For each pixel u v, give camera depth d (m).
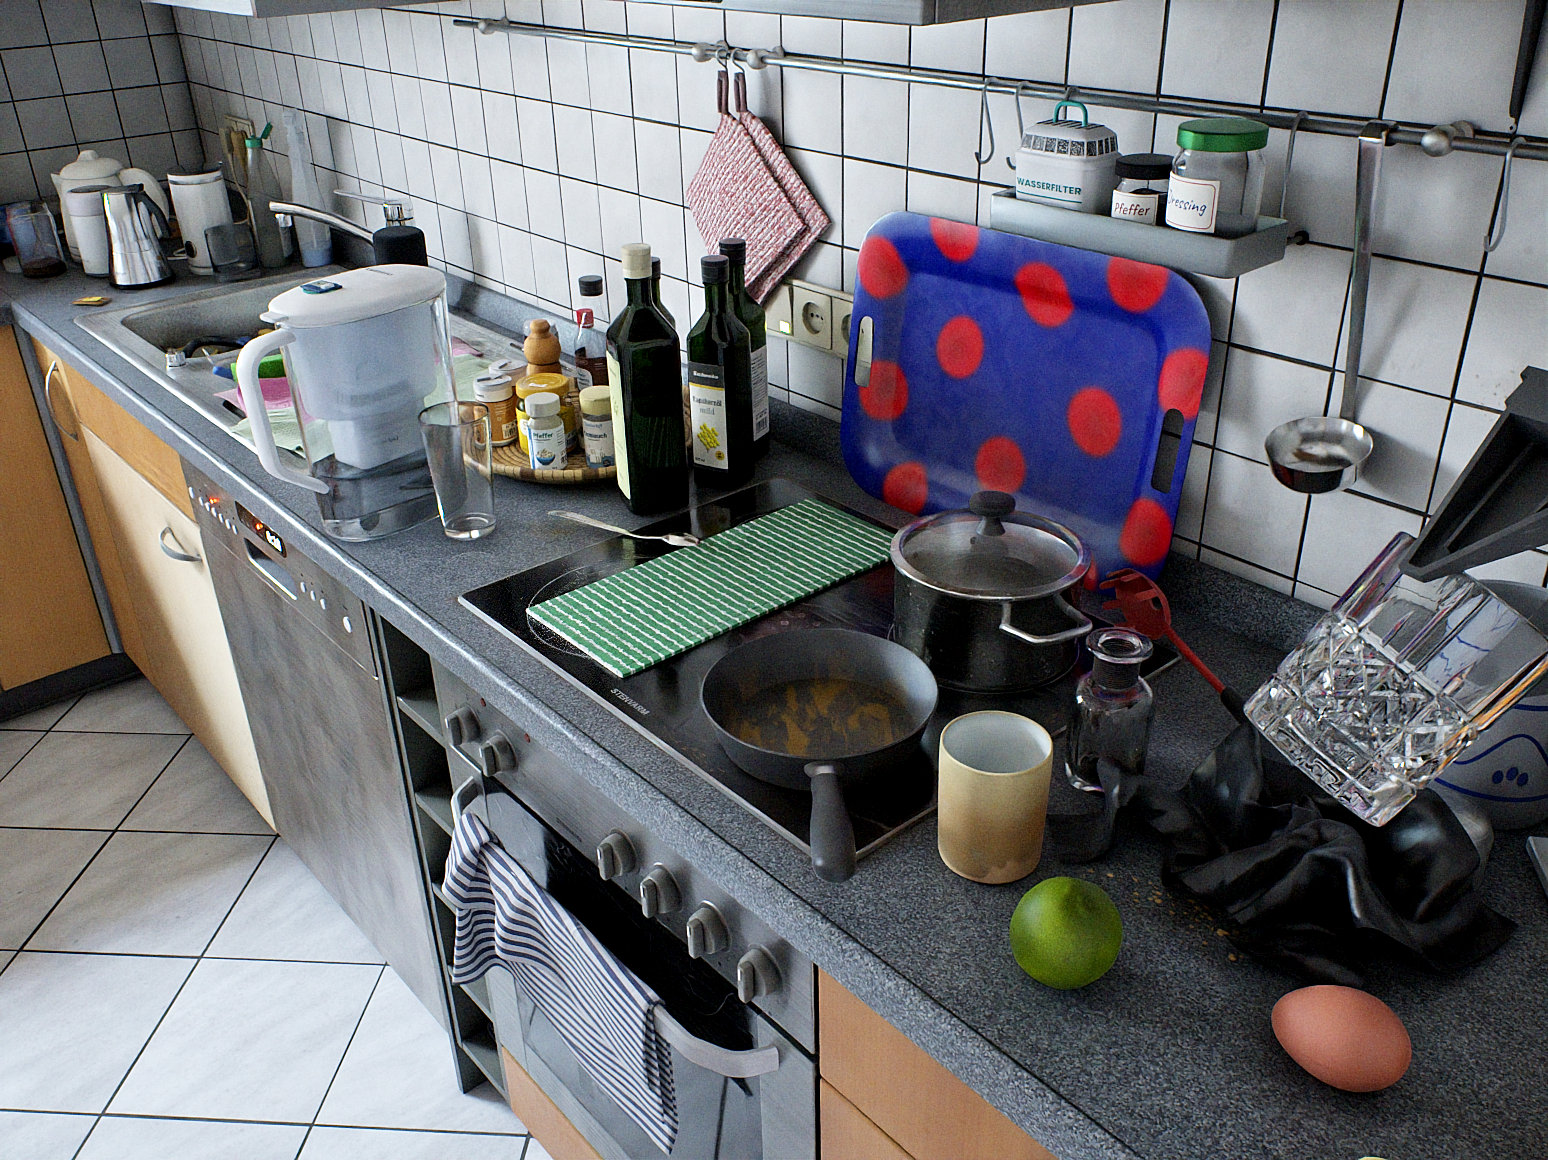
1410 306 1.072
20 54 2.807
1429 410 1.088
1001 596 1.137
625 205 1.867
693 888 1.110
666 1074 1.184
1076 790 1.069
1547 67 0.943
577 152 1.917
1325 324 1.132
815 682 1.203
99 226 2.512
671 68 1.692
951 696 1.186
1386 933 0.842
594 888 1.276
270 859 2.353
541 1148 1.803
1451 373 1.064
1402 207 1.051
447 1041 1.974
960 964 0.904
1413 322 1.074
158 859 2.361
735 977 1.105
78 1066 1.951
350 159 2.509
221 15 2.758
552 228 2.037
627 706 1.186
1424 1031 0.841
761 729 1.140
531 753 1.283
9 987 2.095
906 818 1.036
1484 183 1.000
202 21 2.848
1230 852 0.992
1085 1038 0.844
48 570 2.652
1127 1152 0.769
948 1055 0.865
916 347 1.497
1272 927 0.917
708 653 1.263
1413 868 0.922
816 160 1.544
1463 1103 0.792
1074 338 1.332
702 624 1.302
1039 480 1.403
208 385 1.982
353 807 1.836
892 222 1.461
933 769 1.091
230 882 2.301
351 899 2.013
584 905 1.310
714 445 1.576
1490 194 0.999
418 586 1.408
